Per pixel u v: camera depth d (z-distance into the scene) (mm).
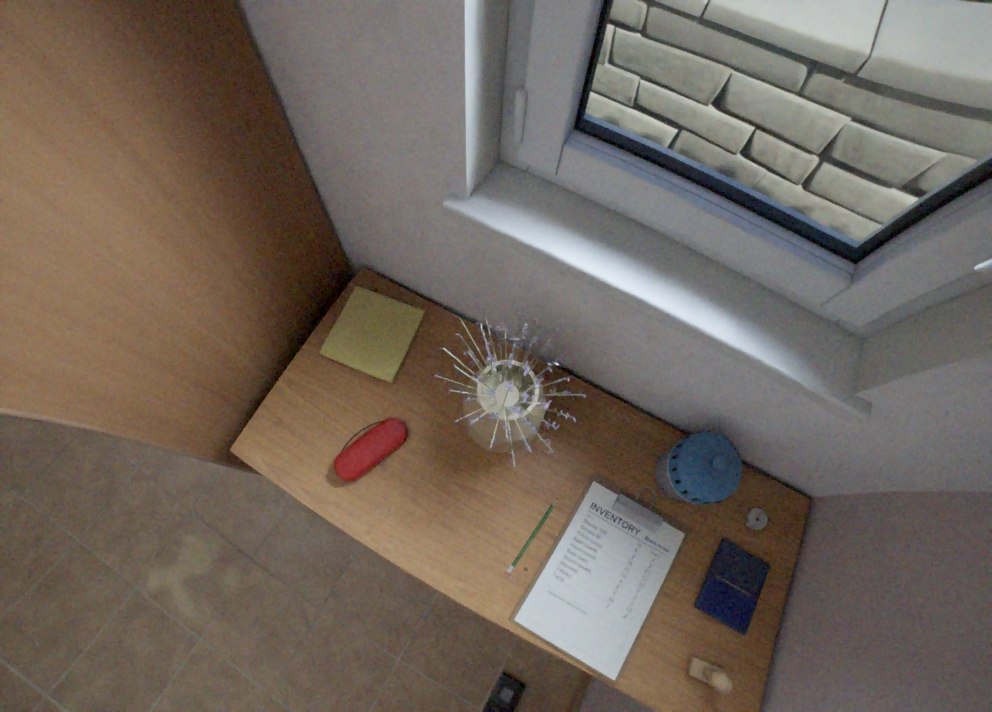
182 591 1481
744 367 616
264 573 1524
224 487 1643
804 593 739
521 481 843
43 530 1547
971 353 401
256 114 608
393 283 1007
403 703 1370
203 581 1499
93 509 1582
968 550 544
